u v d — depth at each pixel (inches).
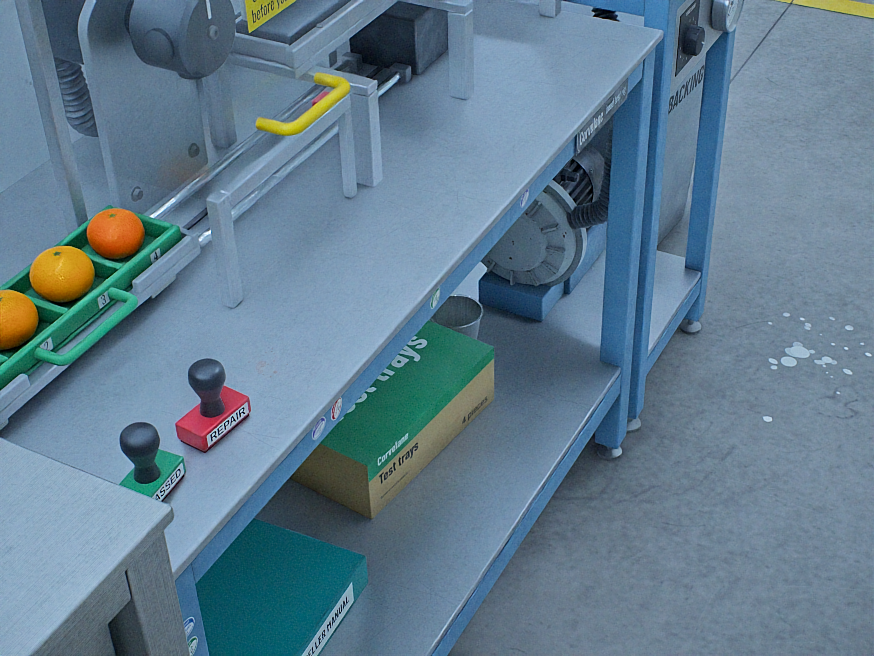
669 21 71.67
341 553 68.01
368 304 52.03
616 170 74.39
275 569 67.27
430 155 60.77
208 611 65.24
